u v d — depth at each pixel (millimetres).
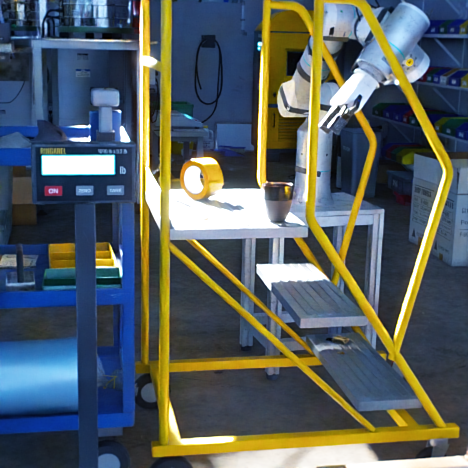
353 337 2819
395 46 2203
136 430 2656
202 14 8746
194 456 2501
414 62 2348
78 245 1889
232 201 2490
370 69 2216
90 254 1898
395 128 7723
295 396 2935
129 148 1856
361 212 3020
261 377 3091
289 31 8213
